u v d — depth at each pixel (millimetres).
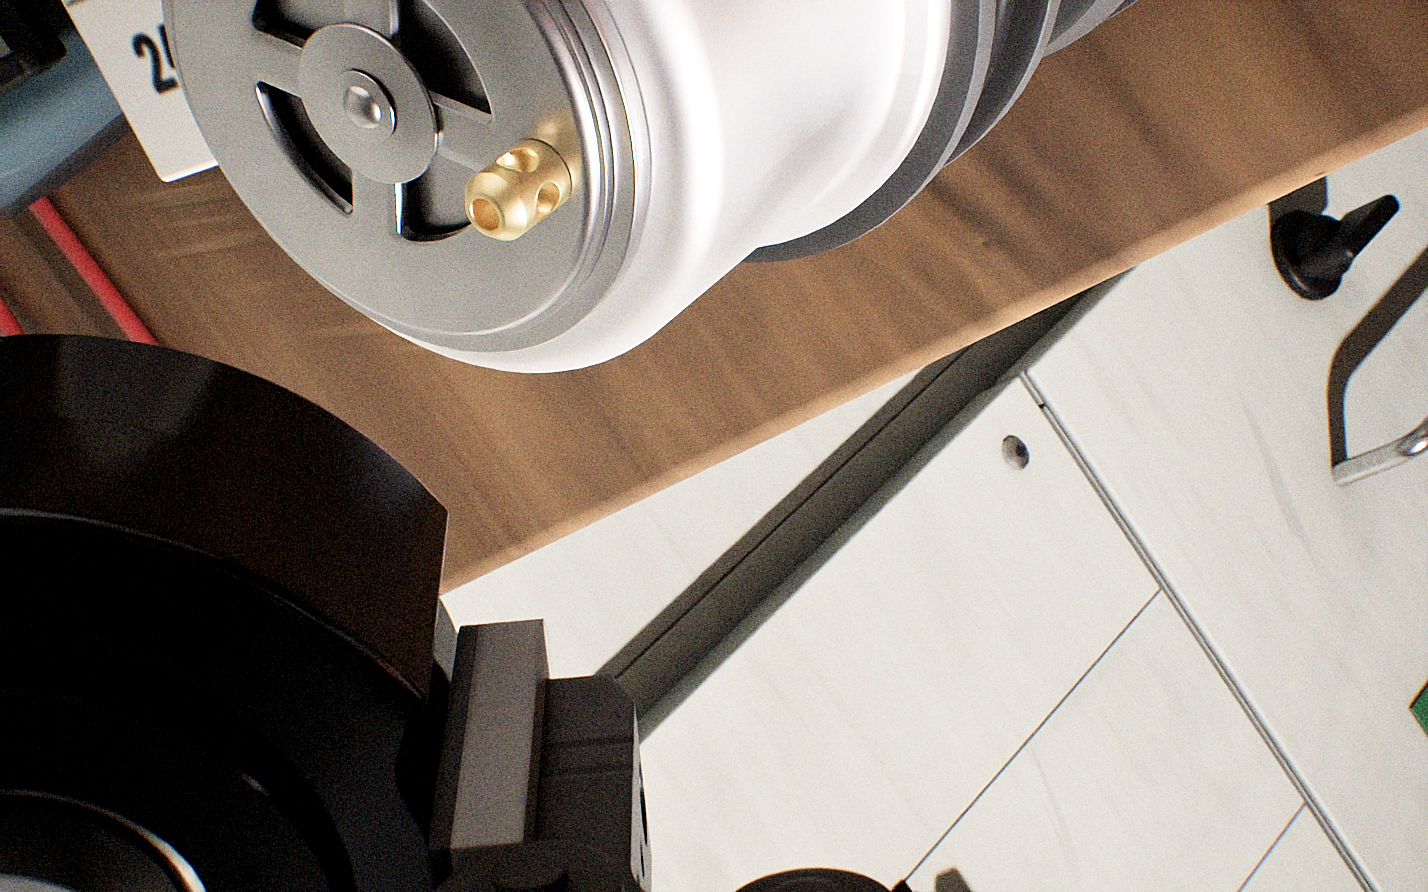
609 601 762
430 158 309
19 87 469
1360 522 927
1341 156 391
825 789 761
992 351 880
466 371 516
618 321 316
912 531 808
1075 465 857
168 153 451
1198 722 856
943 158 338
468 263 315
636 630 765
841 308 457
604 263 308
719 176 301
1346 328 953
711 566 787
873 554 797
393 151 312
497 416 518
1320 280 942
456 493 536
